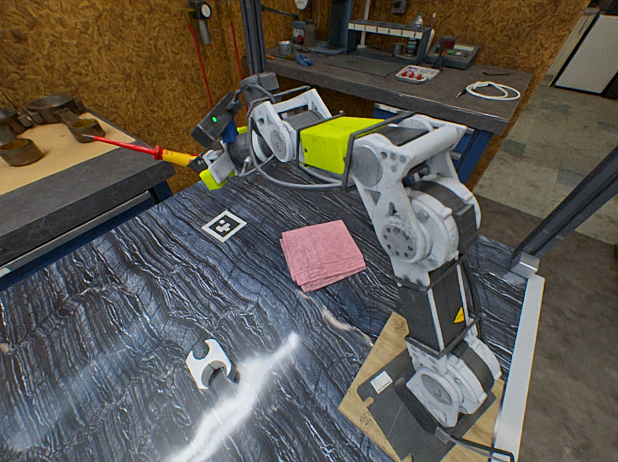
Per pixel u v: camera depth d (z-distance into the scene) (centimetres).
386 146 19.4
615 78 340.4
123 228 66.2
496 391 40.1
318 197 75.3
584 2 113.0
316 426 38.4
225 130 39.3
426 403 32.5
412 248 21.6
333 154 25.6
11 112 83.2
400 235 22.0
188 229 66.1
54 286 54.4
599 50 334.3
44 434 37.5
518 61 136.6
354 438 37.5
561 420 104.8
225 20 142.2
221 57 150.0
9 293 53.2
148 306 51.4
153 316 50.0
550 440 100.4
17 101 95.7
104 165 72.5
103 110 117.5
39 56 95.0
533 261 55.4
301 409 39.8
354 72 133.7
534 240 54.5
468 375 26.8
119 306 51.4
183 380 42.5
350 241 59.3
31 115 84.9
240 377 42.8
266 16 160.9
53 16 93.3
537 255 55.9
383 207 22.4
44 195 63.2
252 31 67.6
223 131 39.5
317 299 52.7
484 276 56.8
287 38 181.6
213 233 65.1
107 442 36.9
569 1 115.3
